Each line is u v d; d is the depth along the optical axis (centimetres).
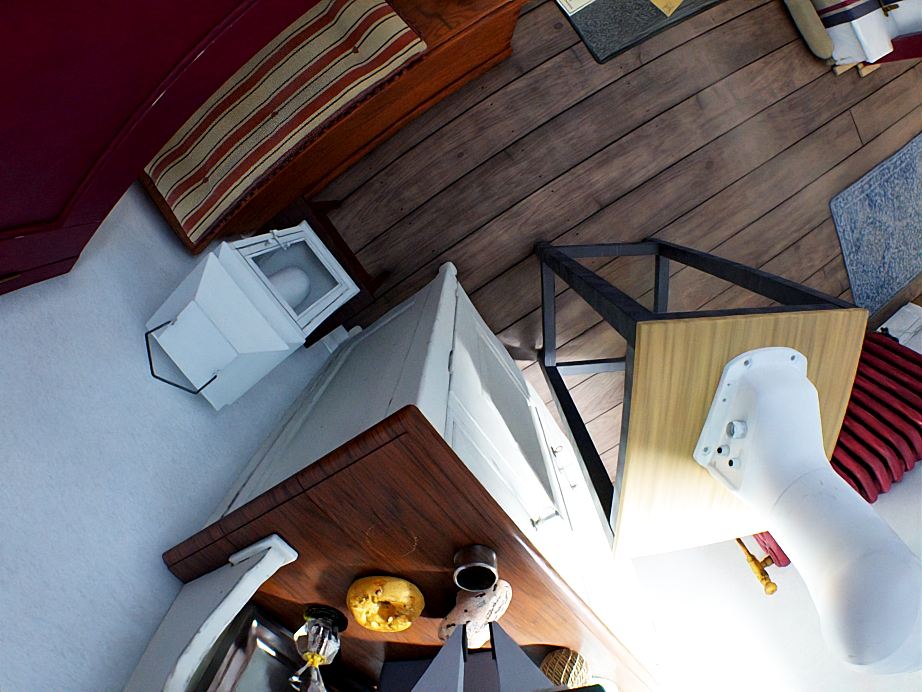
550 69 110.0
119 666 32.8
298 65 68.9
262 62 68.5
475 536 40.7
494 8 67.5
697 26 102.1
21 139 26.0
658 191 121.8
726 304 134.0
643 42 105.5
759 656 84.1
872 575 22.0
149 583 43.4
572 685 42.9
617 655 49.9
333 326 104.1
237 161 74.5
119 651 34.1
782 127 111.6
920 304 130.6
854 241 122.9
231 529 41.9
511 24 83.5
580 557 66.0
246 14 35.8
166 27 30.0
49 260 46.6
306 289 94.5
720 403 51.0
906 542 75.7
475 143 118.4
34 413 40.2
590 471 79.2
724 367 50.2
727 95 109.5
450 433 46.7
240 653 40.6
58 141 31.2
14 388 38.7
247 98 71.1
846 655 20.6
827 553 30.6
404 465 37.7
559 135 116.9
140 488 50.4
